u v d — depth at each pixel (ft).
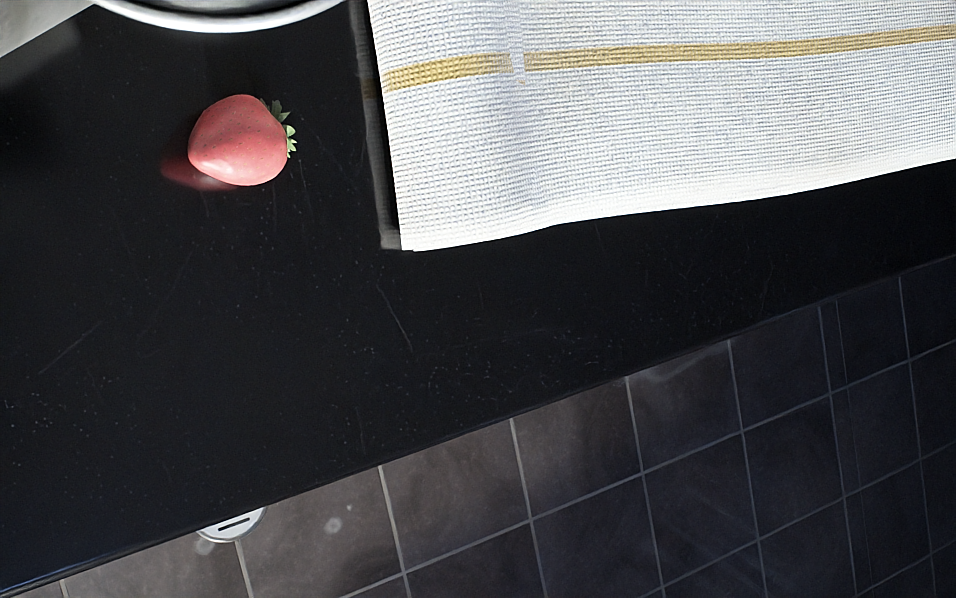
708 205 1.135
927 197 1.311
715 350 5.038
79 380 0.827
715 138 1.098
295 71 0.897
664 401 4.905
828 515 5.514
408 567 4.301
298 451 0.923
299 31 0.896
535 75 0.979
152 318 0.852
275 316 0.904
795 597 5.438
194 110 0.857
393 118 0.911
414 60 0.892
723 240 1.149
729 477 5.144
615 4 1.033
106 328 0.835
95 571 3.681
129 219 0.838
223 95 0.868
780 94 1.141
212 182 0.869
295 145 0.902
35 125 0.797
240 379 0.893
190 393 0.872
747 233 1.166
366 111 0.932
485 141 0.908
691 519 5.042
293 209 0.905
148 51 0.835
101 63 0.818
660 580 4.978
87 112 0.815
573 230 1.050
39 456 0.816
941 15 1.271
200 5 0.270
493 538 4.496
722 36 1.101
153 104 0.840
